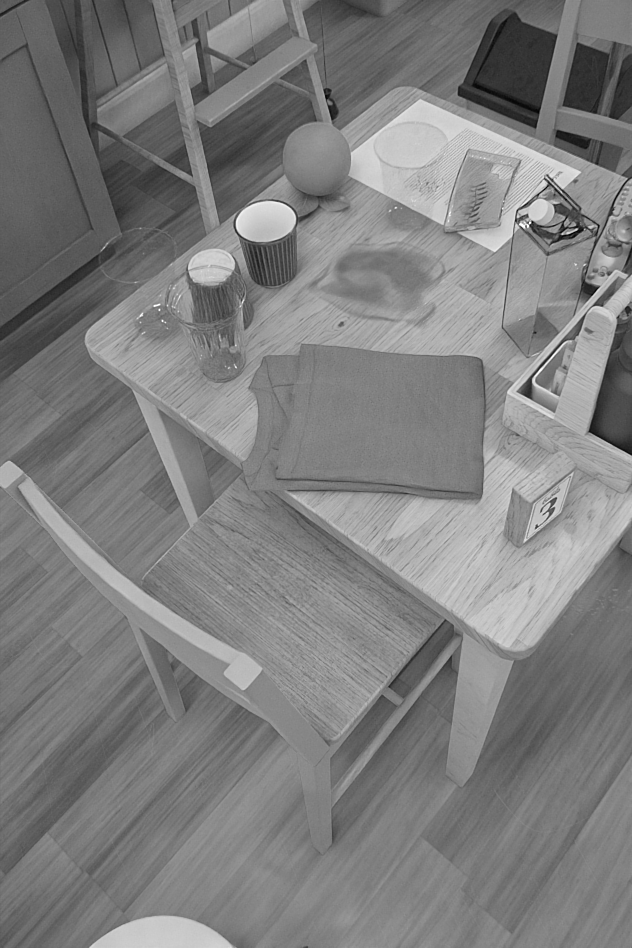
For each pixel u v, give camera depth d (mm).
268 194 1281
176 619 819
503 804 1494
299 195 1275
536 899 1410
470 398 1030
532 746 1544
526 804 1491
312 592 1245
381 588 1240
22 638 1731
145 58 2554
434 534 948
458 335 1103
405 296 1146
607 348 821
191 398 1078
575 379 880
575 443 952
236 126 2606
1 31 1706
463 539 942
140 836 1507
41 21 1759
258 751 1574
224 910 1434
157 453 1958
